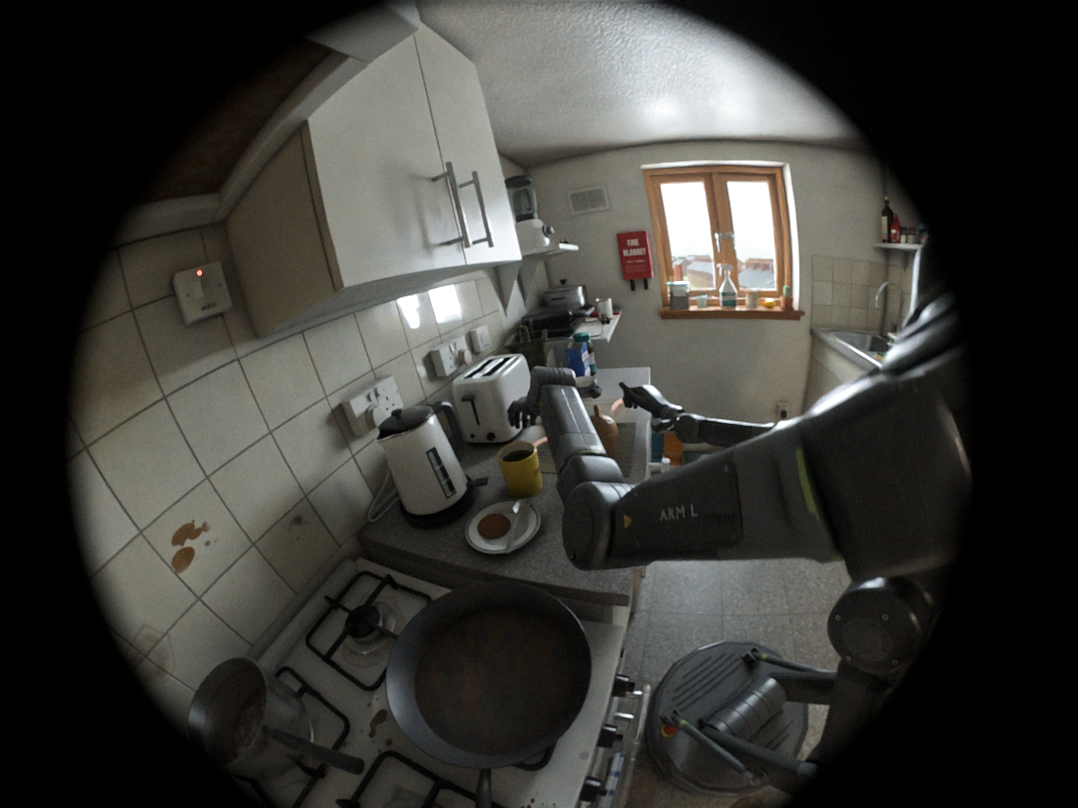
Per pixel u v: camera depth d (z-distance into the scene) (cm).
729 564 125.8
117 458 21.5
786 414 164.8
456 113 45.6
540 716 28.6
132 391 23.6
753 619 97.6
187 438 32.5
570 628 37.0
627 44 42.5
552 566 49.3
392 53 26.5
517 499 63.6
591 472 36.5
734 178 121.9
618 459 70.8
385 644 44.6
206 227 29.8
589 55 48.9
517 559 52.1
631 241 155.7
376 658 42.2
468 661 37.0
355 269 32.6
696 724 57.3
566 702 29.7
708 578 123.5
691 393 192.9
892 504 6.9
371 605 50.1
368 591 56.0
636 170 134.0
